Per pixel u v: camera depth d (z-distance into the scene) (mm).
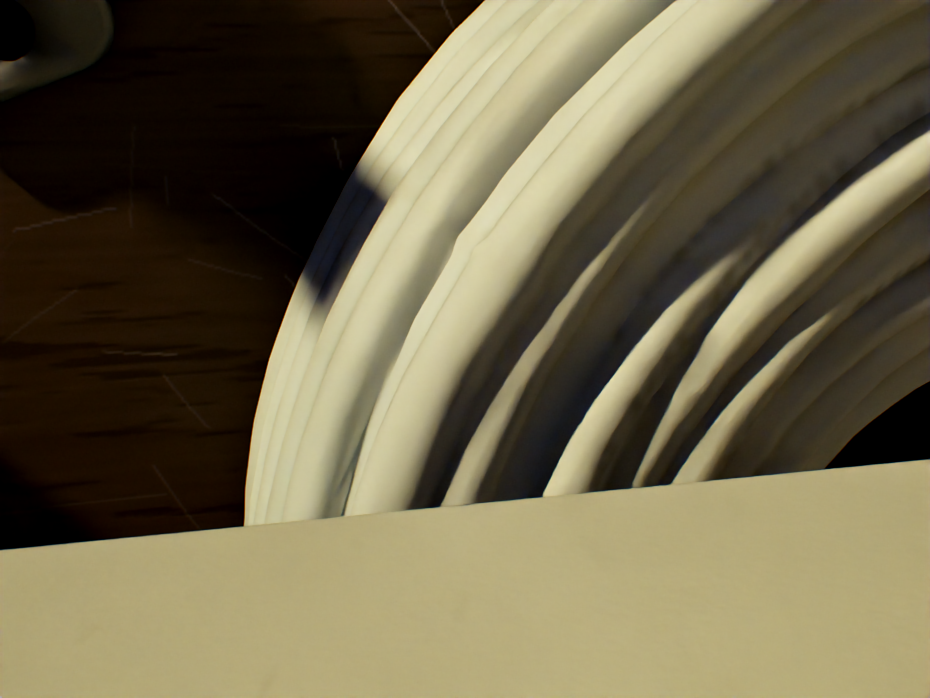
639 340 84
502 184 82
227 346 131
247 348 131
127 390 129
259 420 109
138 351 128
